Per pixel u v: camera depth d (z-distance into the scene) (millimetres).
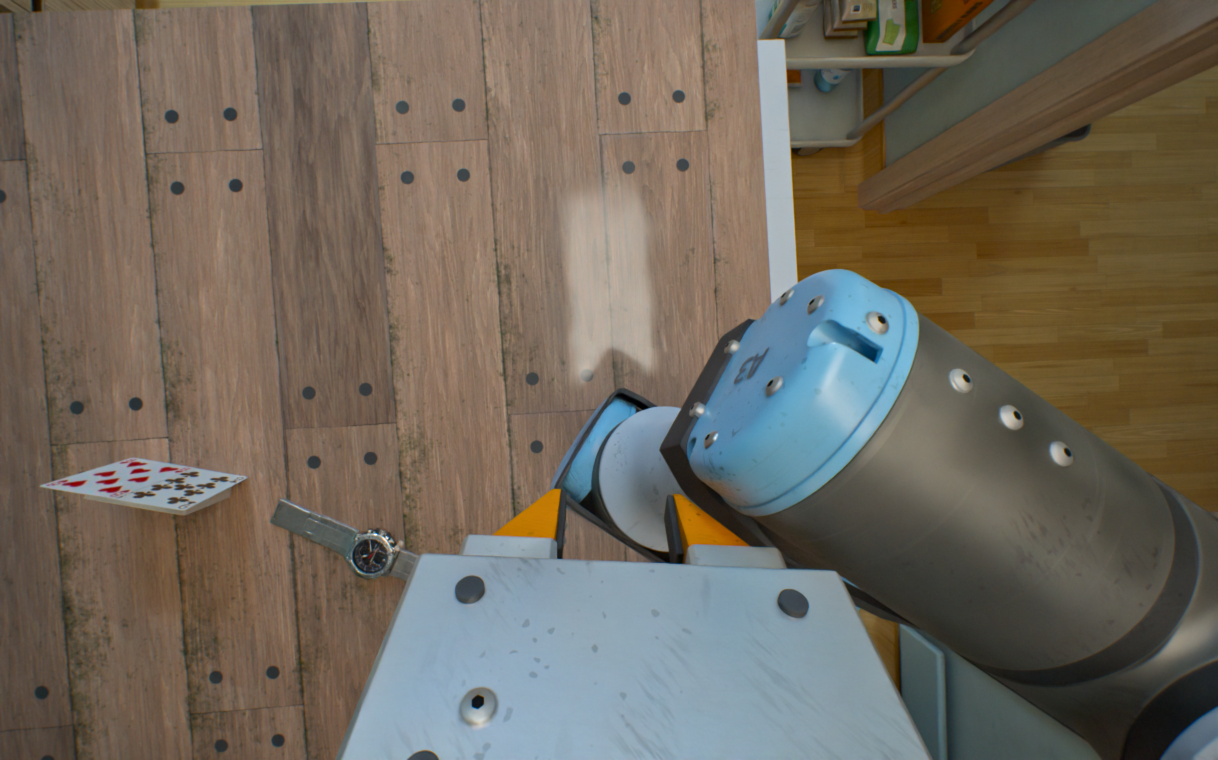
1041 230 1472
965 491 116
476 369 528
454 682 90
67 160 506
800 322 136
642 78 530
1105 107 843
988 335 1470
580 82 527
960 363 123
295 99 515
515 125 525
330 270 520
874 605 164
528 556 129
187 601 519
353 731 82
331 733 528
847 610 106
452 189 524
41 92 504
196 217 513
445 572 110
